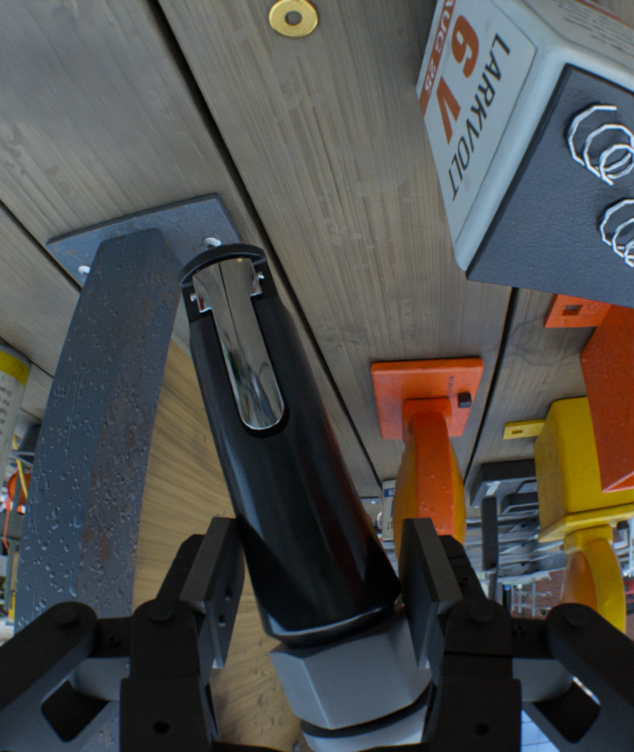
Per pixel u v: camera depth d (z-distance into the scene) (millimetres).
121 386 193
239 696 283
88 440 174
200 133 179
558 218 86
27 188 199
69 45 129
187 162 194
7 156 177
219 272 125
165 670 59
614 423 266
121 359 194
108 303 208
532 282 106
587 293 108
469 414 456
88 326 205
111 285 214
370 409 450
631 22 103
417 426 343
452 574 87
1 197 202
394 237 237
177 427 260
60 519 159
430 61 129
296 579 96
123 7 119
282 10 126
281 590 96
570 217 85
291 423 111
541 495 487
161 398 245
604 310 270
